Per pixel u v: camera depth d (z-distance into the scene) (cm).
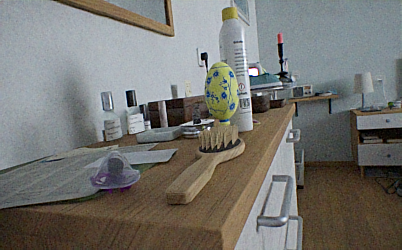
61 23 56.9
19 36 48.4
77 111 59.7
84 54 62.4
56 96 54.9
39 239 25.4
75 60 59.9
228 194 21.0
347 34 255.2
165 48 98.7
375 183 222.6
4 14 46.2
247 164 28.7
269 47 286.9
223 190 22.0
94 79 64.9
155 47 92.1
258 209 34.1
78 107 60.0
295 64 278.6
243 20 223.6
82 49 61.9
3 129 45.1
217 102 41.6
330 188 224.4
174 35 101.4
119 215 19.8
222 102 41.4
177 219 17.9
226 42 48.8
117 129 61.1
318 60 269.0
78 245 23.0
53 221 22.4
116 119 61.0
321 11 261.4
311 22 266.5
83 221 20.8
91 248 22.4
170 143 48.7
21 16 48.9
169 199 20.3
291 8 272.2
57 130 54.7
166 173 29.3
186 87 100.2
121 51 75.0
